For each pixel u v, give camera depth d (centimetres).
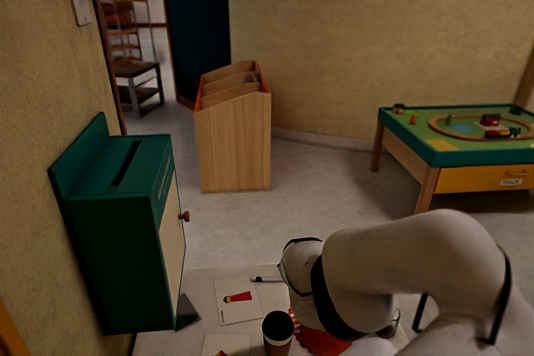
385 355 46.5
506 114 240.2
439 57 252.9
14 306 40.1
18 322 40.7
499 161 189.3
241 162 229.2
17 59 43.2
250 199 231.7
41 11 49.5
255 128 218.5
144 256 57.9
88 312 59.8
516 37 244.0
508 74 256.8
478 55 250.1
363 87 273.7
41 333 45.3
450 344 28.2
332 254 42.7
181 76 387.6
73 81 58.7
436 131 212.1
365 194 238.0
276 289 93.9
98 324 63.8
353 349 48.0
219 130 216.5
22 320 41.4
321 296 44.6
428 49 251.3
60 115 53.5
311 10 260.7
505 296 29.6
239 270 100.0
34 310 44.0
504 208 224.3
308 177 258.0
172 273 67.6
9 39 41.8
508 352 28.2
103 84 72.9
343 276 40.9
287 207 223.8
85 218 53.1
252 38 293.7
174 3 349.1
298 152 295.2
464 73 256.7
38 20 48.5
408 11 242.0
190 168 269.1
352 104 282.5
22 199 42.7
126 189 53.8
